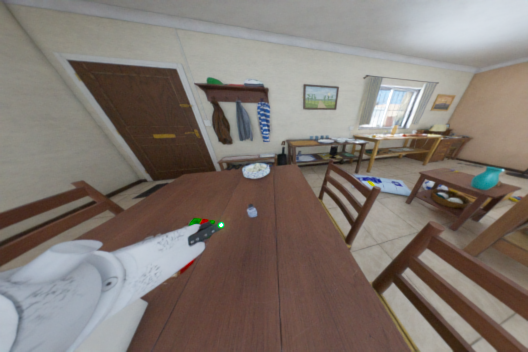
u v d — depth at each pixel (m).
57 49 1.140
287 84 1.731
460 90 2.565
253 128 1.886
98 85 1.294
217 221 0.431
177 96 1.488
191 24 1.256
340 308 0.230
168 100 1.492
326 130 2.213
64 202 0.454
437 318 0.274
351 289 0.256
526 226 0.870
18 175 0.962
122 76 1.312
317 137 2.232
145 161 1.716
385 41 1.561
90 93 1.304
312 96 1.878
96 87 1.295
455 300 0.250
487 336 0.218
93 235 0.379
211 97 1.524
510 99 2.127
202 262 0.305
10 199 0.924
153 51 1.288
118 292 0.079
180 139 1.700
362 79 1.959
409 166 2.439
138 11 1.121
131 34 1.205
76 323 0.061
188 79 1.454
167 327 0.209
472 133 2.571
